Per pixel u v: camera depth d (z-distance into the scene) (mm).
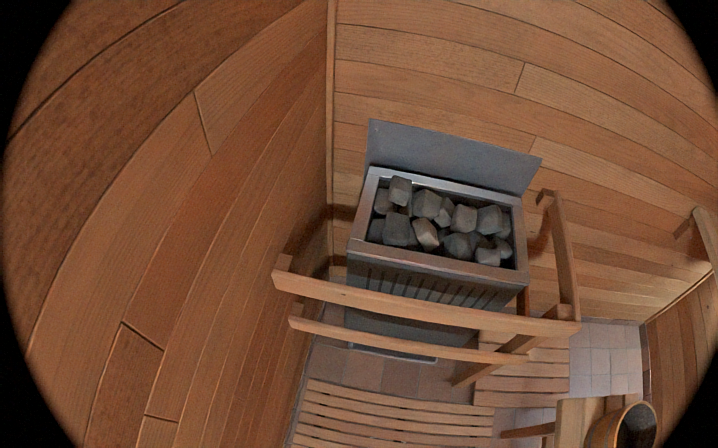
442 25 565
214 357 407
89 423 150
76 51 114
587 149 699
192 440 333
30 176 106
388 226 714
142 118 203
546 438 965
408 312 623
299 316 824
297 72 520
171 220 279
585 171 752
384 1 547
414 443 1081
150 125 215
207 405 386
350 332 803
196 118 280
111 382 189
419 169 879
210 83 285
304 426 1088
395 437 1086
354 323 1043
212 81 287
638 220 824
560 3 451
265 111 439
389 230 710
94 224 173
